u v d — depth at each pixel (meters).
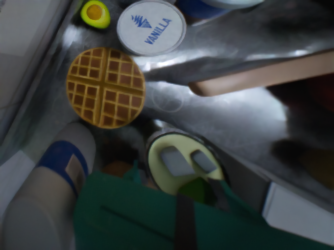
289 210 0.117
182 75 0.247
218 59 0.236
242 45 0.229
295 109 0.193
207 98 0.228
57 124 0.302
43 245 0.114
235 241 0.085
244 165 0.149
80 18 0.327
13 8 0.175
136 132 0.250
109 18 0.296
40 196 0.126
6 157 0.267
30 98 0.264
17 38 0.203
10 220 0.128
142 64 0.274
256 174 0.136
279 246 0.080
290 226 0.115
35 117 0.323
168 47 0.175
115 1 0.327
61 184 0.144
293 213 0.116
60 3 0.272
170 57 0.260
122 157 0.247
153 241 0.093
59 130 0.297
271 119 0.199
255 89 0.212
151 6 0.195
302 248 0.078
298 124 0.189
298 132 0.188
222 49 0.237
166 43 0.177
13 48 0.204
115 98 0.242
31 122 0.311
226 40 0.238
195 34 0.256
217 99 0.223
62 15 0.299
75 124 0.278
